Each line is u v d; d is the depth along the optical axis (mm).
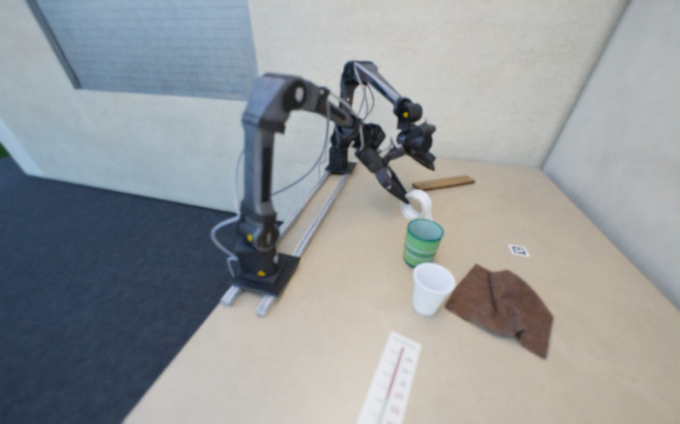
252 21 1244
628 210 750
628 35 859
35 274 1509
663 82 709
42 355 1116
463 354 459
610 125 871
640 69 790
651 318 527
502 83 1111
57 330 1215
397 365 434
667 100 689
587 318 524
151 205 2180
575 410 389
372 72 778
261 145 426
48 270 1537
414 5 1045
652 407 394
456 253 687
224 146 1726
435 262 657
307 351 459
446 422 374
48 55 1700
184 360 443
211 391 404
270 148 442
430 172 1142
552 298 566
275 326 500
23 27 1629
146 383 1029
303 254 676
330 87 1319
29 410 948
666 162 664
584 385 419
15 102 2057
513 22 993
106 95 1757
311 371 431
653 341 484
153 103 1686
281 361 444
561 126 1141
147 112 1743
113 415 939
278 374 426
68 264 1581
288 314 523
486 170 1170
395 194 760
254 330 492
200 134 1725
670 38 711
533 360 451
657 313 537
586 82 1034
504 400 399
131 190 2300
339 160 1081
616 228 780
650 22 783
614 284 603
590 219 889
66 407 958
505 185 1041
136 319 1269
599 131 917
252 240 488
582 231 780
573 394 407
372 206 888
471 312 526
